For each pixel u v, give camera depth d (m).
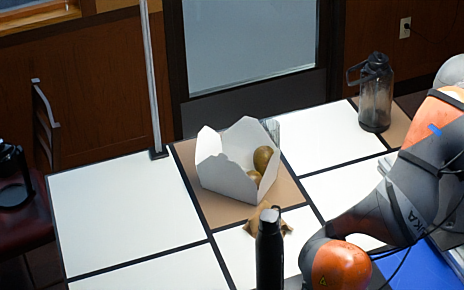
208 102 3.894
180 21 3.592
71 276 1.975
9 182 2.992
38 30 3.236
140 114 3.672
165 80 3.629
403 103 4.215
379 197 1.471
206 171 2.194
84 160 3.678
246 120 2.249
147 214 2.169
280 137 2.451
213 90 3.886
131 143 3.735
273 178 2.249
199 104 3.879
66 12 3.274
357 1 3.824
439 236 1.980
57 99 3.452
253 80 3.951
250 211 2.165
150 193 2.245
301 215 2.143
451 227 1.989
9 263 3.286
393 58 4.113
